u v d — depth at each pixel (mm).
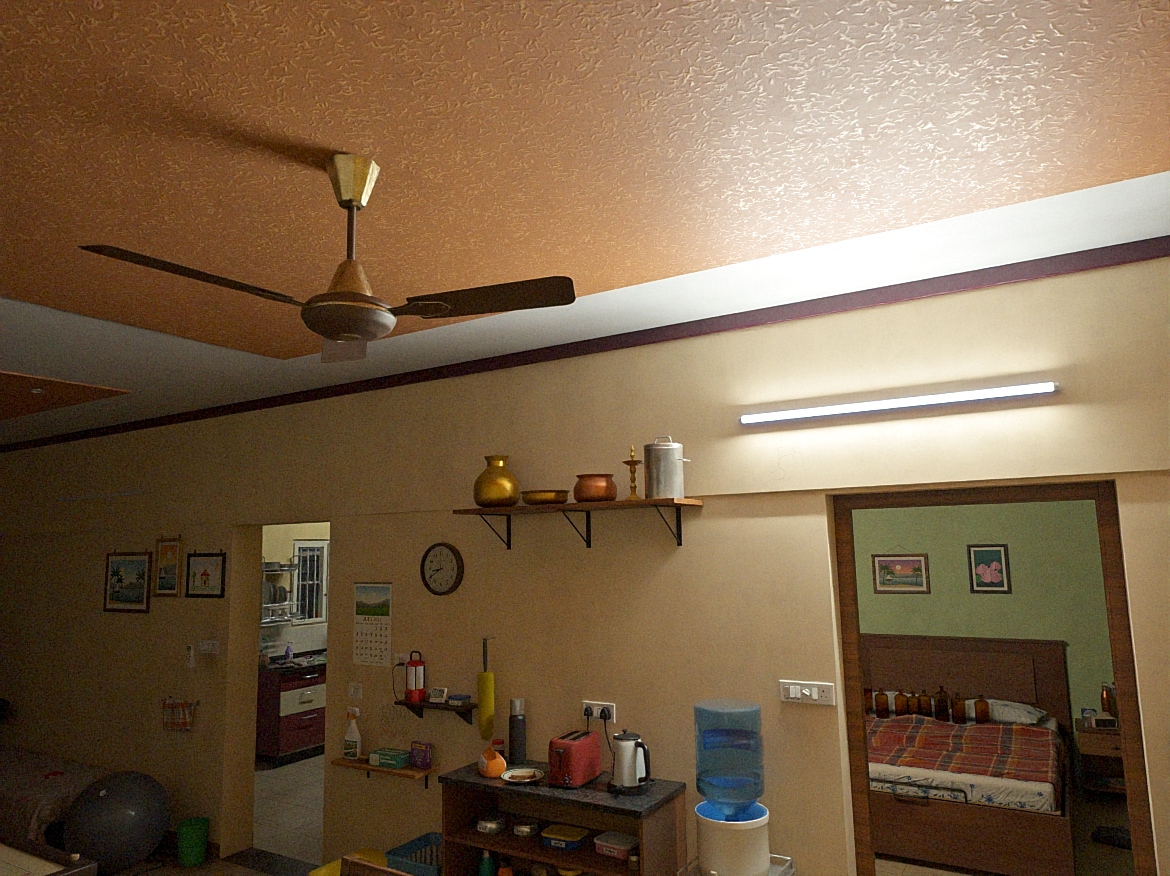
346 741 4310
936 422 3021
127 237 2486
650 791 3290
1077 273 2828
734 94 1767
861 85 1742
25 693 6398
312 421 4897
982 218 2508
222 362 4172
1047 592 6221
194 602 5353
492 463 3870
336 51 1586
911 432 3064
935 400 3001
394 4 1453
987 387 2941
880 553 6901
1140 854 2676
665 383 3644
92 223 2376
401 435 4487
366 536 4567
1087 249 2798
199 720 5192
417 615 4301
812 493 3252
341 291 1955
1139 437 2682
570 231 2512
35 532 6561
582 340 3882
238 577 5222
